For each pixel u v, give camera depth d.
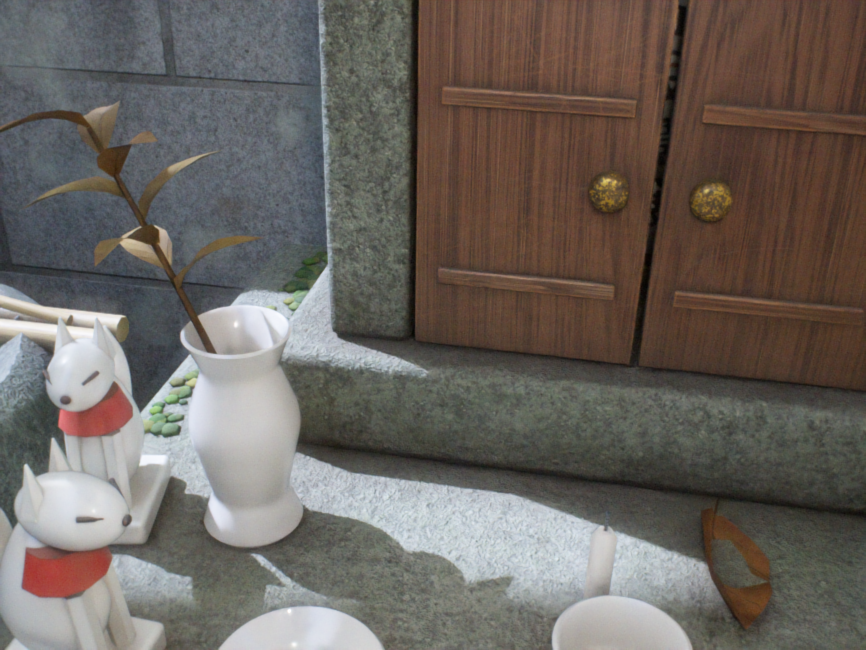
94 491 0.323
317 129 0.806
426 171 0.445
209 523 0.446
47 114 0.357
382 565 0.433
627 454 0.473
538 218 0.445
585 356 0.475
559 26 0.402
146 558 0.434
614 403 0.461
